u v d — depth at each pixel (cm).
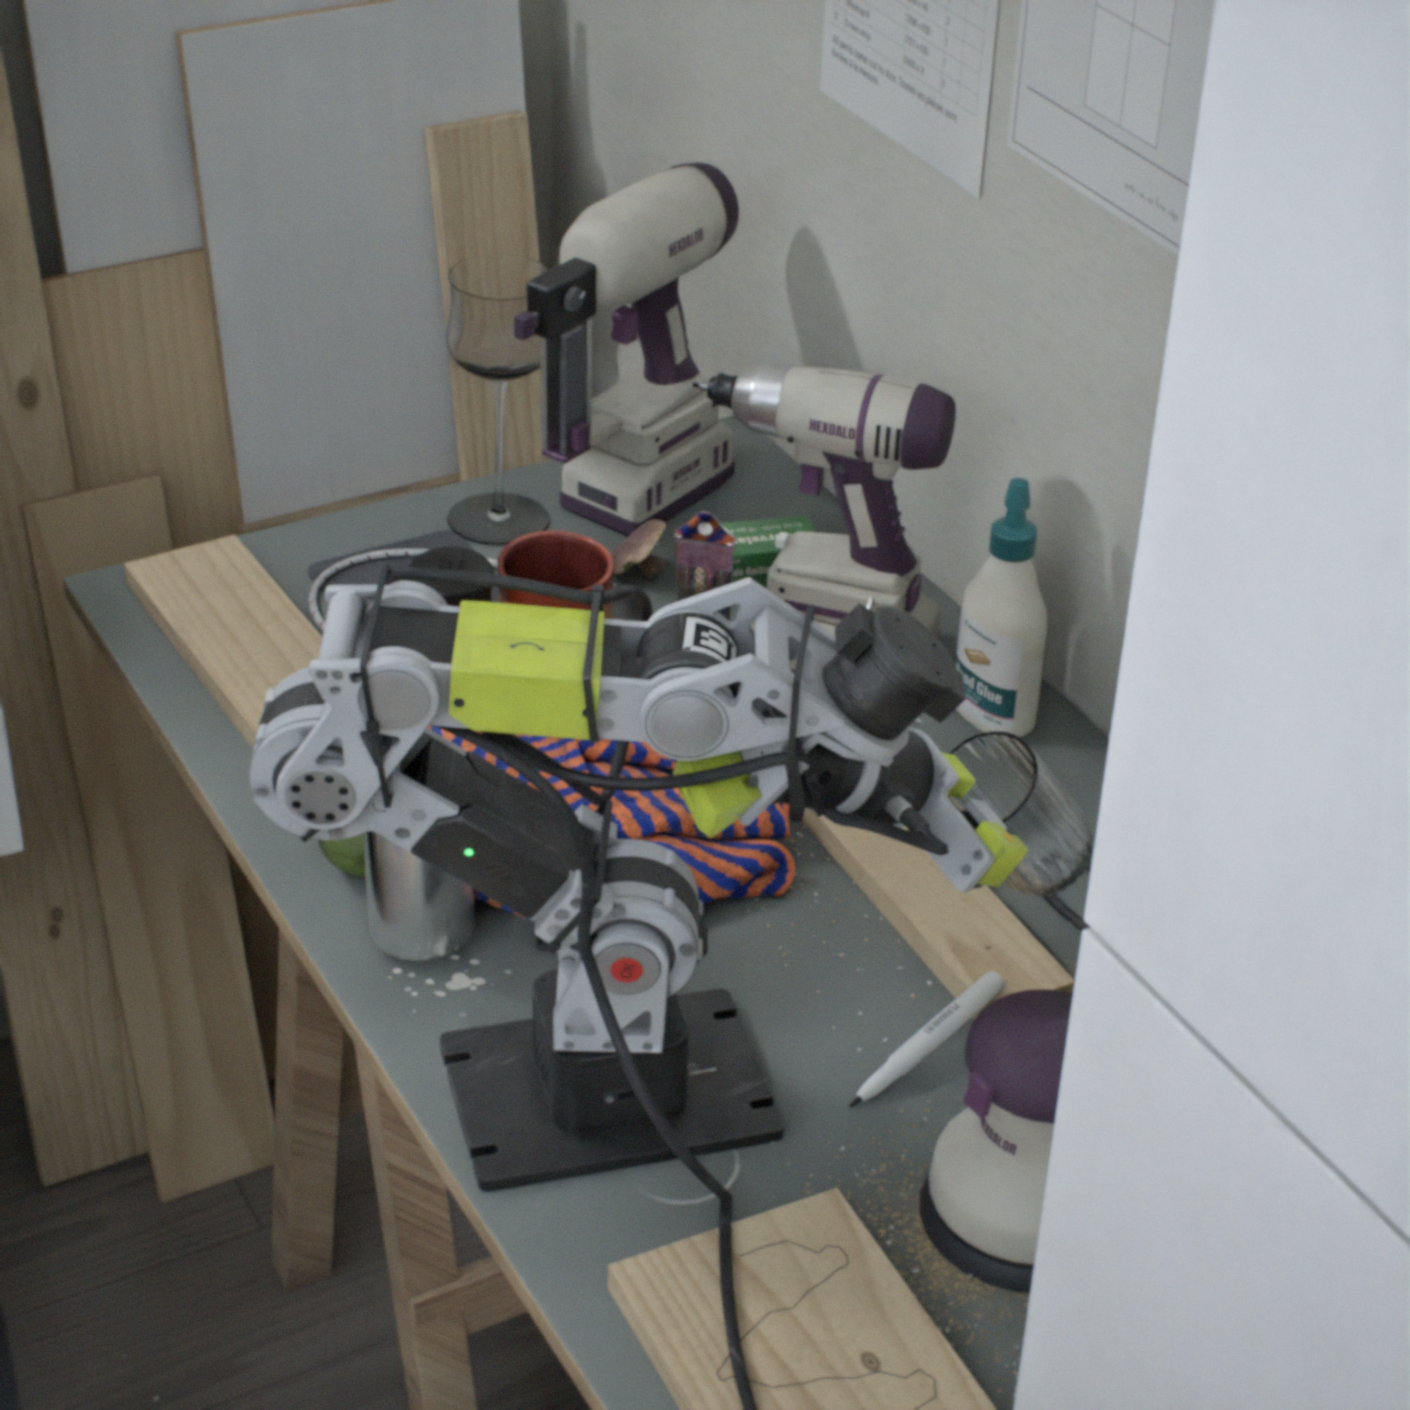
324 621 196.2
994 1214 144.0
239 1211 251.2
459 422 239.6
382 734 139.3
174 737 184.7
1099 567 184.5
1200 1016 71.1
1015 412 188.7
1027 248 181.9
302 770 138.3
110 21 214.9
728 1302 140.4
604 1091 151.2
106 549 228.2
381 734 139.5
